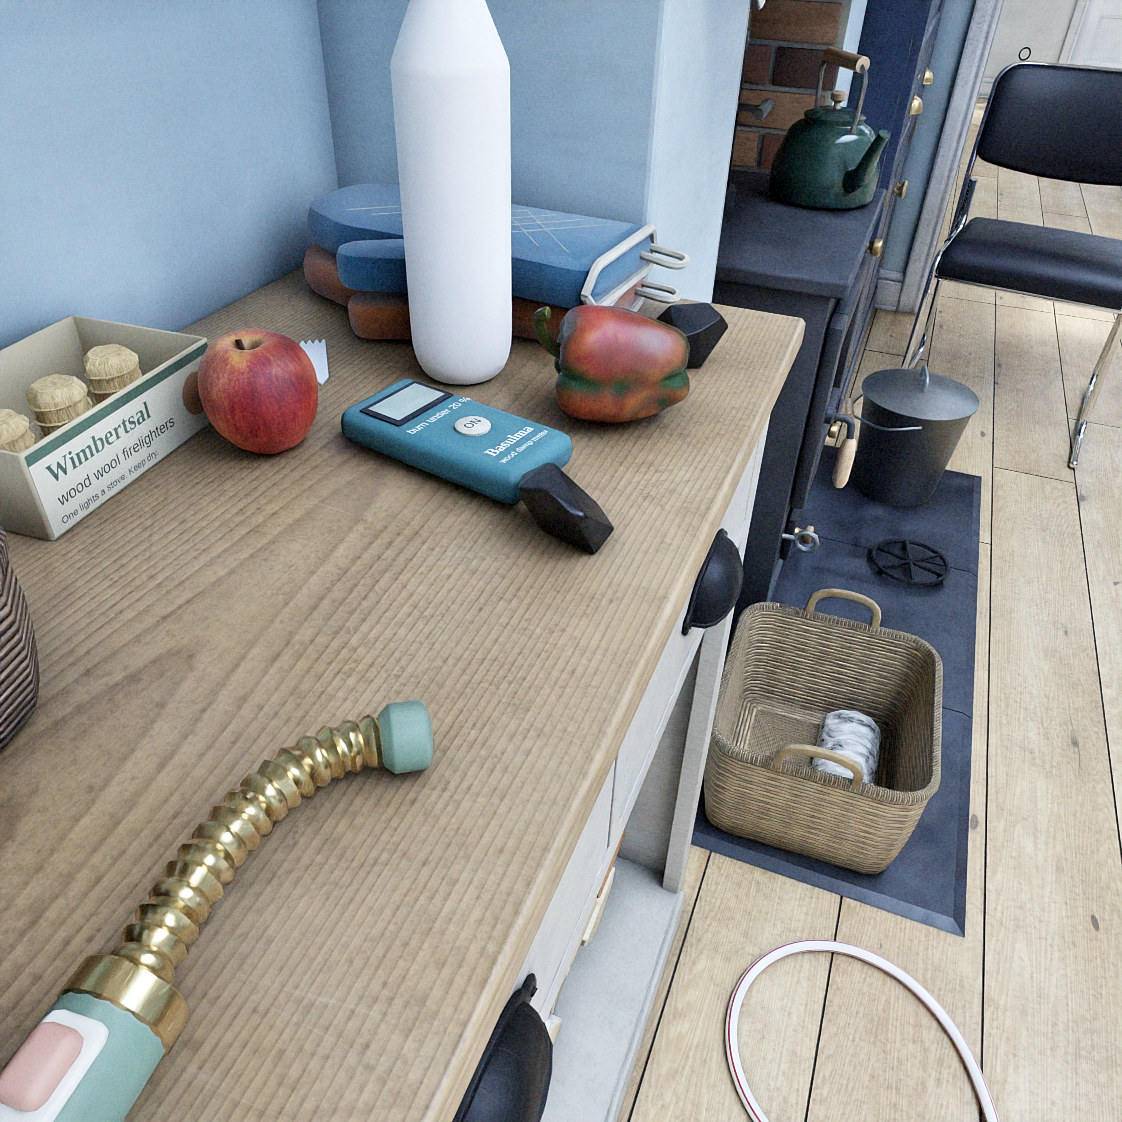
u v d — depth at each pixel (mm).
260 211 740
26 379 545
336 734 334
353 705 378
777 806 1246
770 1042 1109
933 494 2111
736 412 598
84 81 562
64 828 326
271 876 313
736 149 1802
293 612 425
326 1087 259
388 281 638
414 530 480
